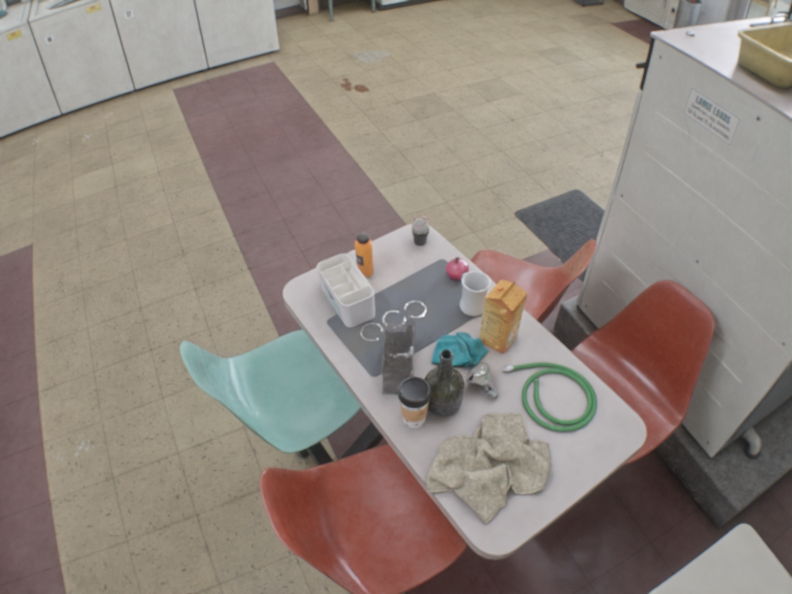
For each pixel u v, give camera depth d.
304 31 5.280
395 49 4.909
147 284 3.019
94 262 3.155
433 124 4.012
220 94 4.456
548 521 1.376
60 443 2.357
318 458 1.994
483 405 1.618
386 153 3.775
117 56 4.294
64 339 2.768
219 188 3.578
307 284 1.959
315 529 1.624
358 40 5.073
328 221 3.318
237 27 4.614
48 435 2.384
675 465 2.162
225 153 3.851
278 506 1.407
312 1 5.492
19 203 3.601
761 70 1.425
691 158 1.677
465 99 4.254
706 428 2.001
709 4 4.795
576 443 1.522
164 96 4.501
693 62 1.525
